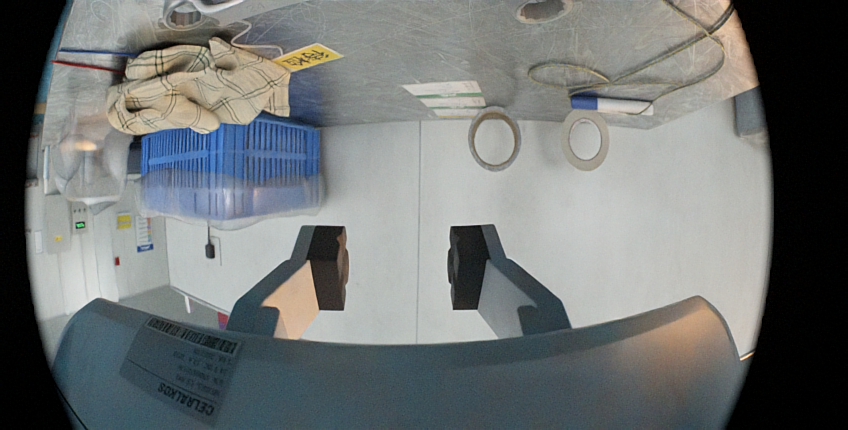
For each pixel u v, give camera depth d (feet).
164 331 0.179
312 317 0.312
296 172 2.280
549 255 2.091
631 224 1.855
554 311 0.234
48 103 0.651
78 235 10.529
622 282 1.894
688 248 1.658
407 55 1.053
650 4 0.463
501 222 2.202
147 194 2.014
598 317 1.969
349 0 0.681
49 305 7.572
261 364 0.172
